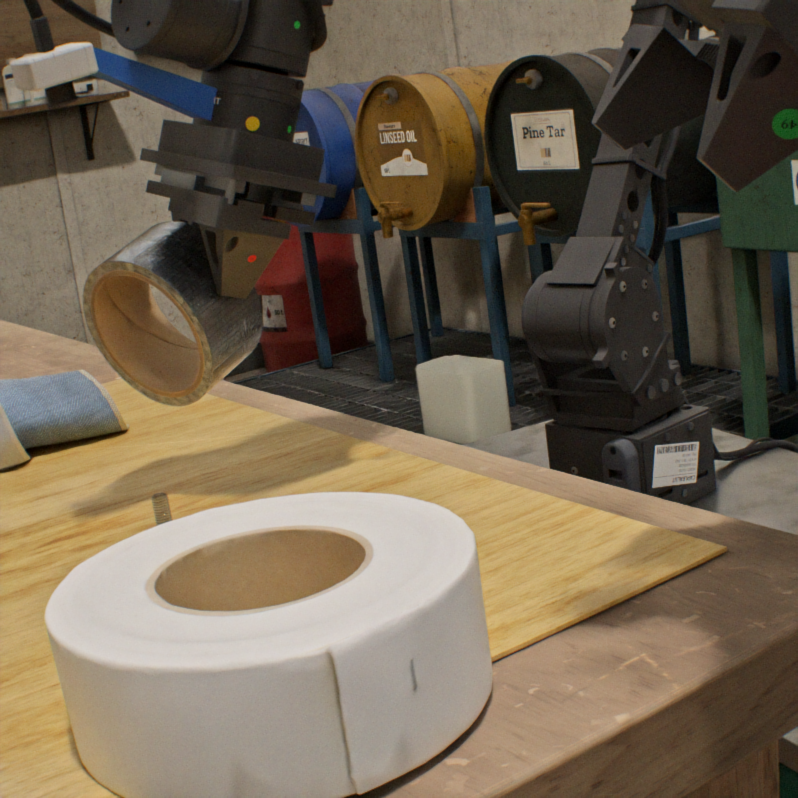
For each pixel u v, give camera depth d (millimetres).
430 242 3989
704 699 441
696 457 944
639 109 467
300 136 3446
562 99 2539
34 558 655
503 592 533
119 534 675
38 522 715
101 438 885
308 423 859
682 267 3257
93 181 4475
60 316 4471
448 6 3775
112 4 645
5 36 4194
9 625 568
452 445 762
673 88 467
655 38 460
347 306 4257
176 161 680
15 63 624
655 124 470
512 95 2666
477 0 3667
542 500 637
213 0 626
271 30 660
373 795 397
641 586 517
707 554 539
